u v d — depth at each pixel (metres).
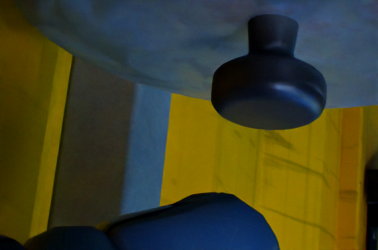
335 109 0.908
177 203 0.096
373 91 0.257
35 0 0.226
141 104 0.325
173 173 0.550
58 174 0.323
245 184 0.627
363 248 0.913
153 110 0.334
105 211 0.312
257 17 0.218
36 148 0.370
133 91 0.325
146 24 0.229
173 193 0.547
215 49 0.239
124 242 0.089
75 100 0.331
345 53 0.234
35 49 0.369
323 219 0.845
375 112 1.002
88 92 0.331
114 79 0.329
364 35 0.224
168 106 0.348
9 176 0.349
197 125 0.570
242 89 0.206
